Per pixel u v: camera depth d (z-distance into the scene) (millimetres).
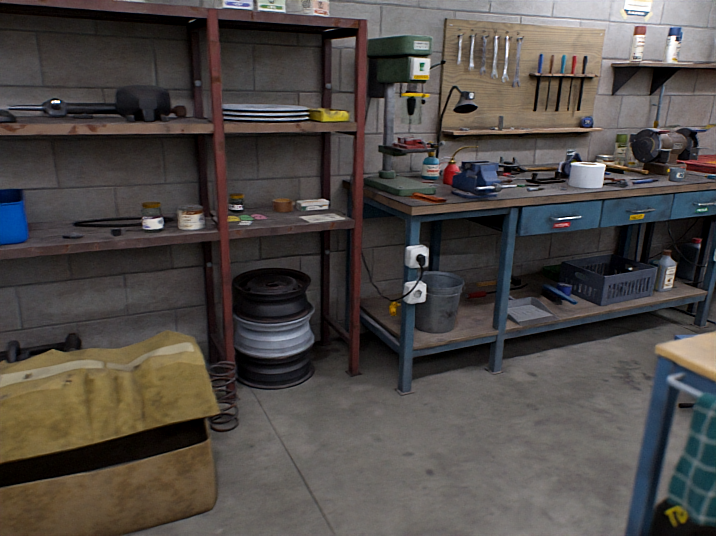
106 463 2112
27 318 2515
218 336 2910
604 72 3470
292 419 2434
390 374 2826
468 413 2509
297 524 1865
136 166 2522
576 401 2627
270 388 2656
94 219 2421
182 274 2743
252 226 2423
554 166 3518
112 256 2587
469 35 2995
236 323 2931
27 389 1703
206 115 2583
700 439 1030
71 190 2443
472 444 2295
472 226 3387
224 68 2559
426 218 2439
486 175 2478
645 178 3121
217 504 1945
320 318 3131
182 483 1829
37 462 2016
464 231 3373
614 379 2833
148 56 2421
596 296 3144
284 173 2811
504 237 2669
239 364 2743
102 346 2683
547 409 2556
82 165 2433
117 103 2177
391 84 2673
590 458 2230
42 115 2324
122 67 2393
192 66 2456
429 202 2424
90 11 2140
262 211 2701
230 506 1937
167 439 2184
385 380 2768
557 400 2631
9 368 1784
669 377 1089
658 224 4063
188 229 2329
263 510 1921
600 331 3382
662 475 2147
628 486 2083
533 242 3625
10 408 1686
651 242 3923
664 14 3535
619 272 3467
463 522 1890
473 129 3170
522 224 2637
